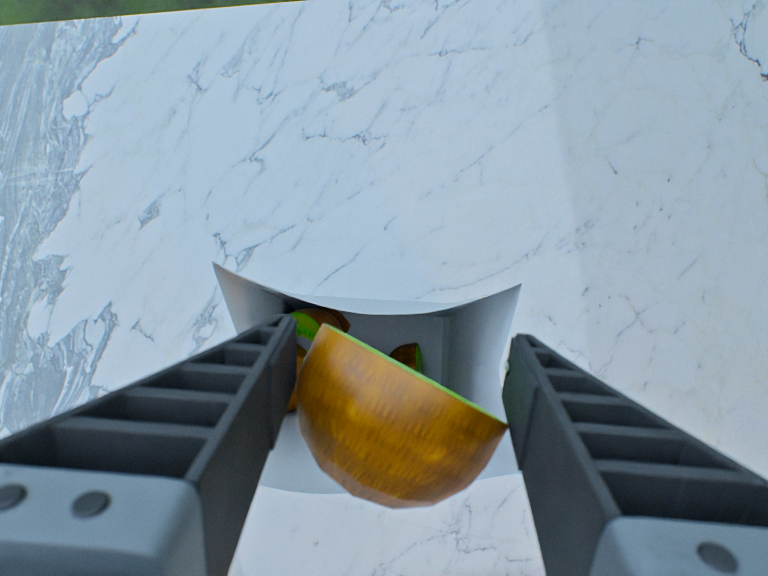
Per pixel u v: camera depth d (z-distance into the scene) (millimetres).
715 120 559
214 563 86
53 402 511
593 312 532
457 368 461
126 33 556
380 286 531
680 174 551
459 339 459
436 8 566
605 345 528
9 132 541
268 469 262
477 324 376
